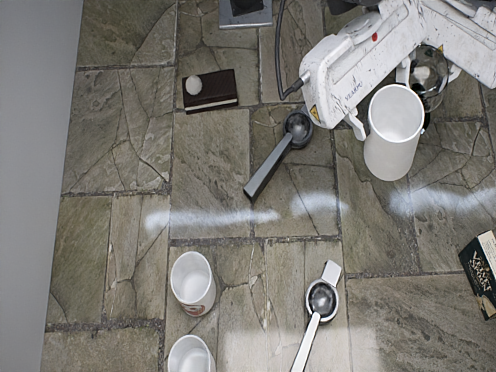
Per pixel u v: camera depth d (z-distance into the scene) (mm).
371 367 900
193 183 1037
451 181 1010
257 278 964
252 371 908
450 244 967
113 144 1077
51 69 1016
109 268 985
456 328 915
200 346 890
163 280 972
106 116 1101
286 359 912
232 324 937
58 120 1044
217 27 1165
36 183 935
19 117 877
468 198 997
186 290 953
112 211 1025
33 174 924
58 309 963
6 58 838
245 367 910
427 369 894
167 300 958
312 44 1137
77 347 937
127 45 1161
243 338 928
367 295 943
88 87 1128
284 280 960
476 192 1000
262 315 940
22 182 881
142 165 1056
